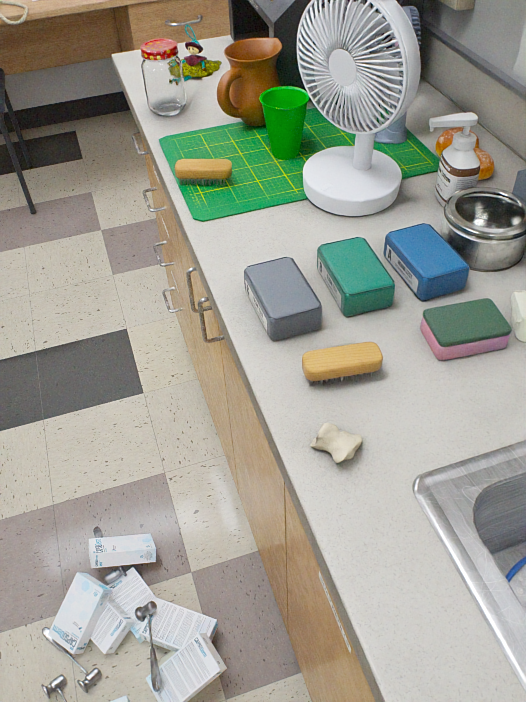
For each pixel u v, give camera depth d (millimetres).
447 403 746
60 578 1559
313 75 970
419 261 864
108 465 1785
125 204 2698
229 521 1652
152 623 1406
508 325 787
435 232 909
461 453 697
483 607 576
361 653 567
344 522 645
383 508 654
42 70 3060
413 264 862
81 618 1412
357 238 905
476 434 714
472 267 910
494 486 668
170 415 1901
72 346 2118
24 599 1524
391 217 1010
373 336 827
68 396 1967
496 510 704
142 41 2448
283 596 1257
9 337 2159
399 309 861
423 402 749
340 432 700
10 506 1704
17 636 1463
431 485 668
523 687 531
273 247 966
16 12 2249
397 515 648
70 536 1637
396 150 1148
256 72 1137
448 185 990
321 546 628
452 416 733
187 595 1519
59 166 2941
